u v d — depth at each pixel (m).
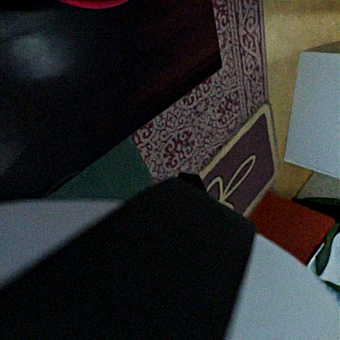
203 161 1.353
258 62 1.382
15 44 0.187
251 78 1.387
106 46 0.227
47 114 0.215
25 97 0.201
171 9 0.255
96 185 0.482
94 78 0.229
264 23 1.327
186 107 1.166
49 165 0.228
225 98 1.309
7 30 0.182
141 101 0.266
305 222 1.704
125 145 0.500
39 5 0.189
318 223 1.676
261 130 1.591
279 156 1.863
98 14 0.215
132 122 0.267
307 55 1.587
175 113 1.138
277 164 1.856
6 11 0.178
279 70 1.536
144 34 0.246
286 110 1.726
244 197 1.711
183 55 0.281
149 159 1.127
